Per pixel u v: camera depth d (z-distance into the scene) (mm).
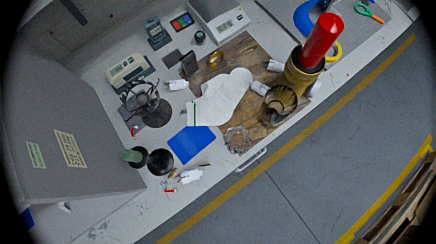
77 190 332
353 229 1368
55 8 540
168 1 760
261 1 826
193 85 743
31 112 328
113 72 679
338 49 728
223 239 1391
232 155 669
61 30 613
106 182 440
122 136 700
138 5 738
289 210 1431
